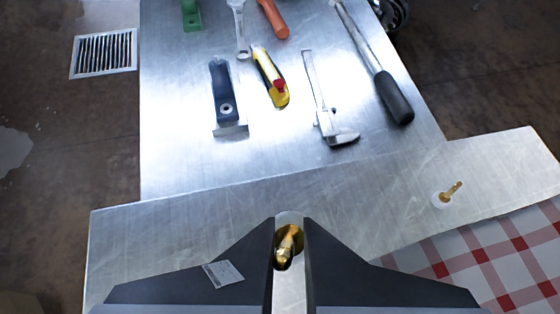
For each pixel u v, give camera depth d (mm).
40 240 1278
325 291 78
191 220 390
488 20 1976
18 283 1197
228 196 406
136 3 2036
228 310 71
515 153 441
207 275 85
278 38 672
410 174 424
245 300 76
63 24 1930
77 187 1394
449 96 1668
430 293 78
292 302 345
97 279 355
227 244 376
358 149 537
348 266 90
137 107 1617
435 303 75
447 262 359
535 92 1685
